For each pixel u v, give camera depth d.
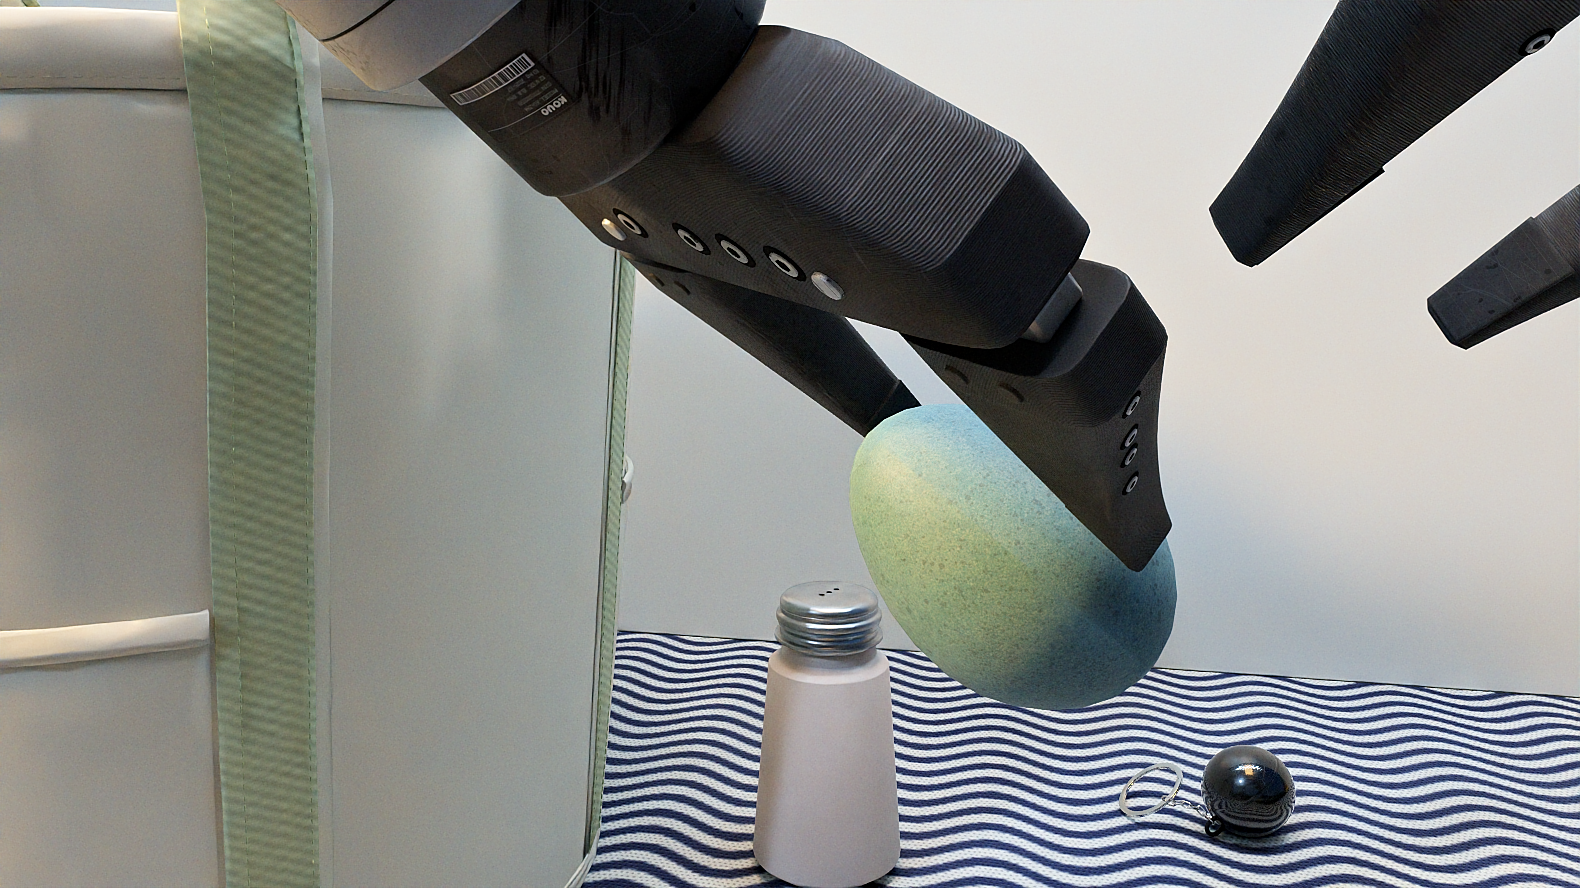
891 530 0.262
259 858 0.343
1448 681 0.661
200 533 0.317
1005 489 0.253
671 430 0.712
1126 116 0.636
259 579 0.325
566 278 0.383
